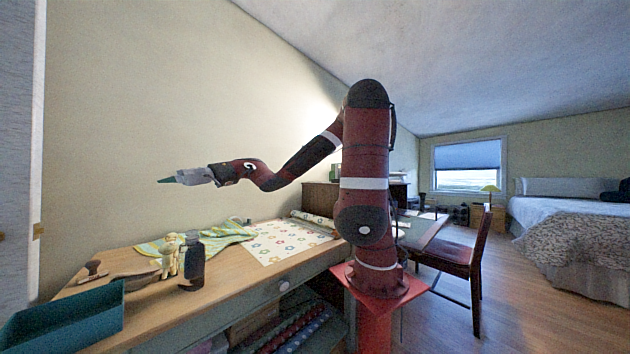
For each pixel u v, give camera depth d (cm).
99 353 23.2
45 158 49.4
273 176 49.0
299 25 99.4
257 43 96.4
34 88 37.4
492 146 286.5
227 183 46.7
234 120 87.7
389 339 50.0
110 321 25.7
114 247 59.0
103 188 57.1
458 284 123.4
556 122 238.2
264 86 99.9
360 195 30.8
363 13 91.8
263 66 99.3
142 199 63.8
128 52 60.9
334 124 48.8
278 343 62.1
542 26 98.4
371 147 30.9
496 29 100.7
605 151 211.0
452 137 325.8
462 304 86.3
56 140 50.7
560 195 213.2
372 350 48.9
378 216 31.0
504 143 273.8
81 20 53.6
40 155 39.2
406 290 46.1
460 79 150.9
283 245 61.2
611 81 151.4
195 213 76.0
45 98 49.3
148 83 64.7
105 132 57.3
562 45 112.0
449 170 329.5
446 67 135.1
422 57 124.3
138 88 62.8
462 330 85.6
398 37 107.1
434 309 99.3
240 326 63.6
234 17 87.2
